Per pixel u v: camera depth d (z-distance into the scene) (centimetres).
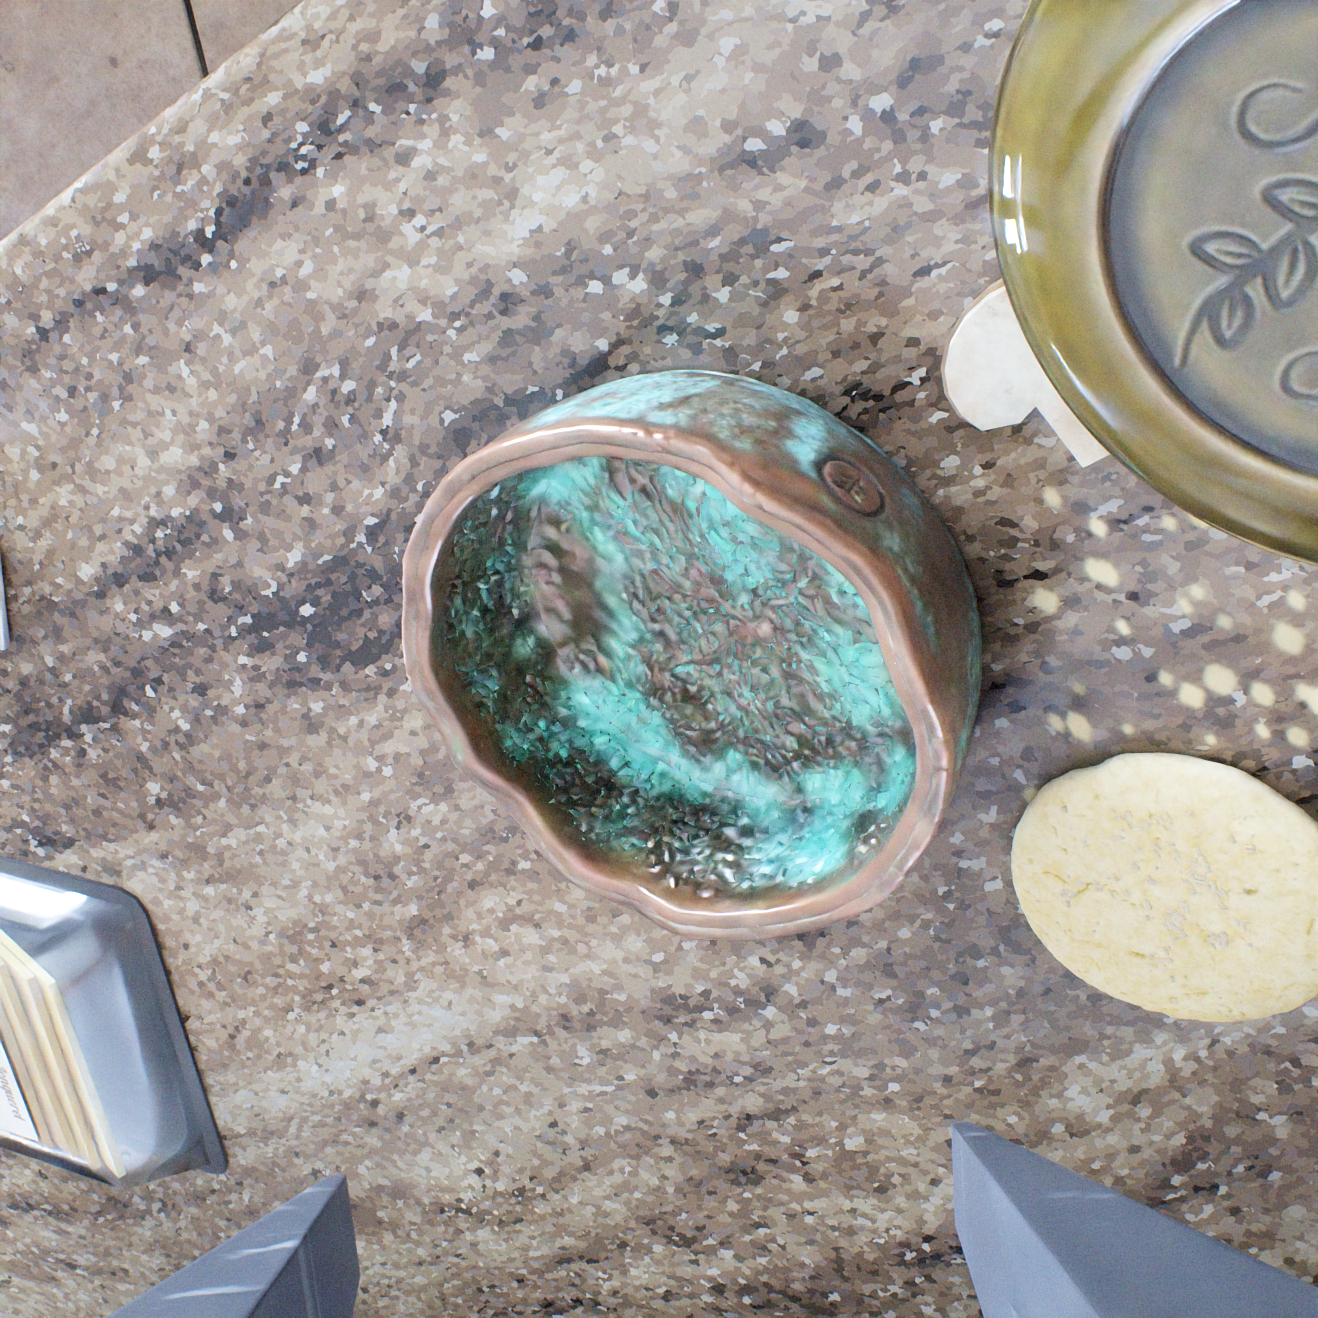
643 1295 67.4
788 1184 61.1
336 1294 18.4
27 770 67.4
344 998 66.2
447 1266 71.7
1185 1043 51.4
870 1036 56.3
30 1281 86.5
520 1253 69.3
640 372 48.1
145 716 63.2
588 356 48.6
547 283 48.0
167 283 53.4
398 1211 71.2
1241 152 30.4
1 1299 88.6
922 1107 56.8
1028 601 46.7
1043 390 43.1
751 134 43.6
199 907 67.1
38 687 64.8
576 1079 63.0
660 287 46.7
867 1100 57.7
